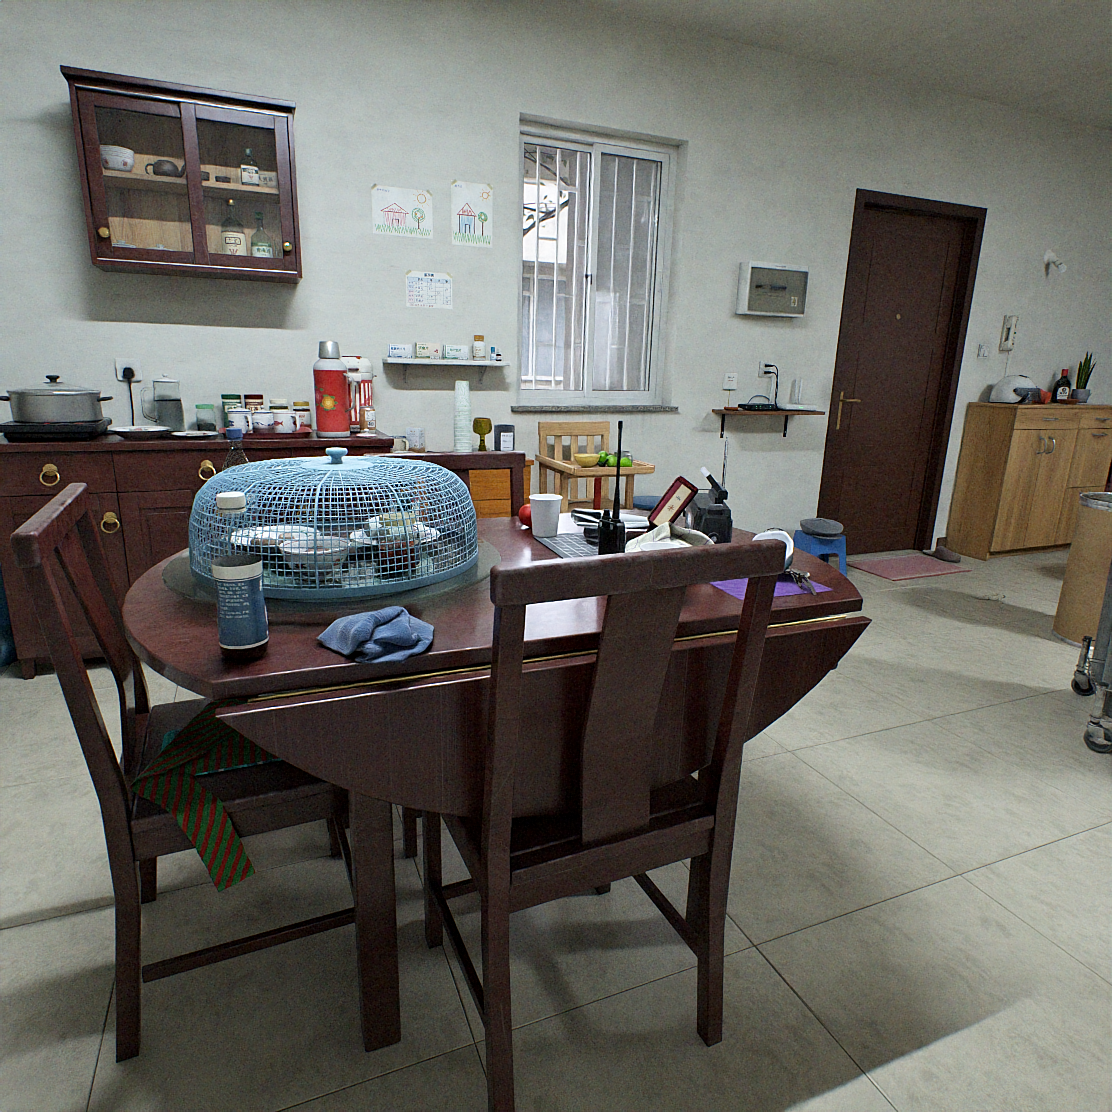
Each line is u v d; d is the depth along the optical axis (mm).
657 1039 1268
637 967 1419
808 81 3655
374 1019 1211
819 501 4367
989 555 4695
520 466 2013
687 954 1454
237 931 1483
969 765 2190
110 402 2832
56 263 2658
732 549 981
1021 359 4753
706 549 966
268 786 1213
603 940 1484
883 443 4563
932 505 4755
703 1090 1180
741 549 987
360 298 3091
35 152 2557
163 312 2826
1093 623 3123
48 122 2550
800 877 1685
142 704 1449
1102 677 2387
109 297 2746
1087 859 1774
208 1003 1316
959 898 1630
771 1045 1262
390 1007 1218
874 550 4762
